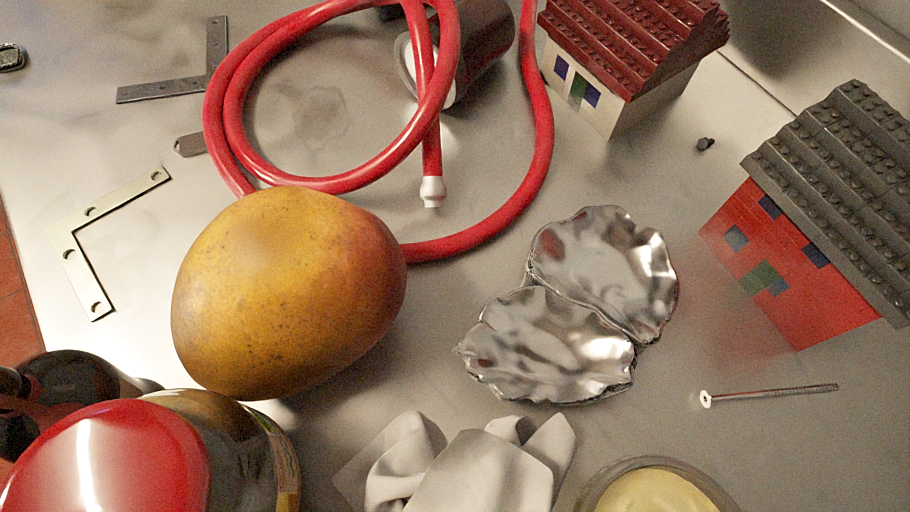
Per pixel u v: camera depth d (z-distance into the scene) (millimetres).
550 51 430
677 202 405
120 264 376
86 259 375
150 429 203
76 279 367
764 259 341
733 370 345
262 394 283
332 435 324
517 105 448
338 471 309
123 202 396
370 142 428
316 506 305
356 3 448
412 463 292
